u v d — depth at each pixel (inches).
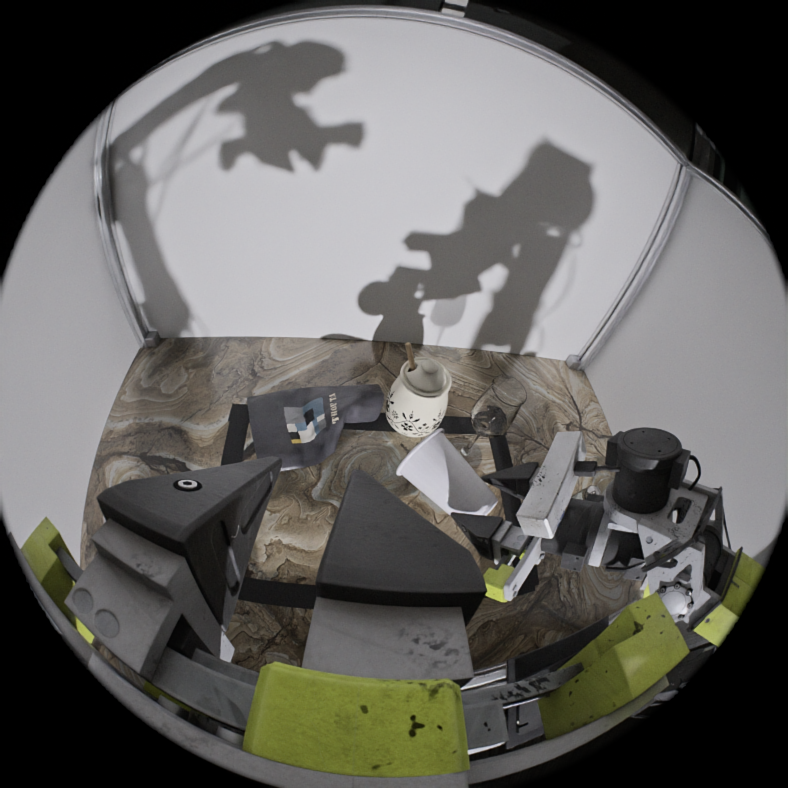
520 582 7.92
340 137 11.88
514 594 7.60
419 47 6.65
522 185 14.35
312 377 21.95
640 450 6.00
